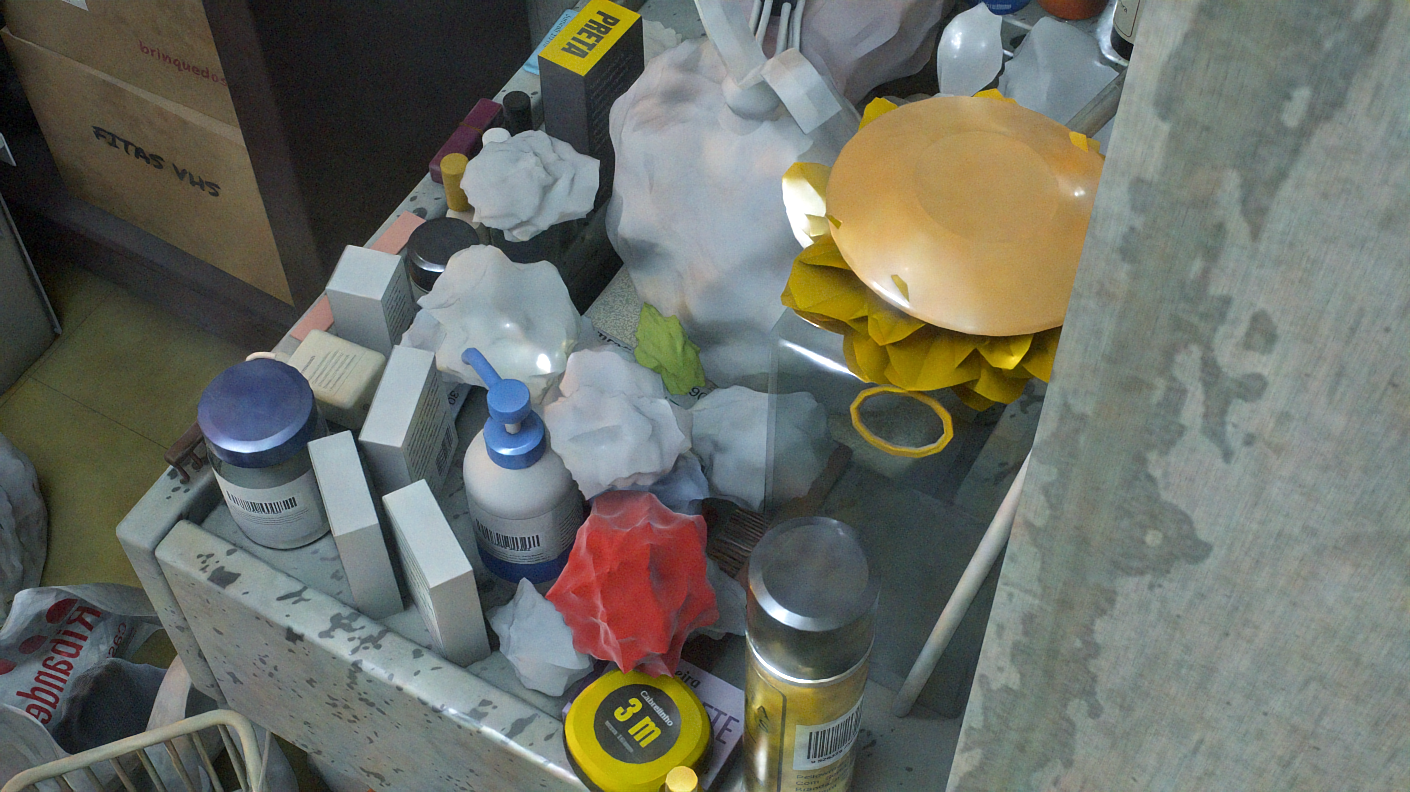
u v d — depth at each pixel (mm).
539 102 1218
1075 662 511
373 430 975
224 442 963
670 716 922
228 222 1996
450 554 931
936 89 1373
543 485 950
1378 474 389
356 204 1862
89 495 2020
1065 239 741
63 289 2186
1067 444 438
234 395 980
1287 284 362
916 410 1125
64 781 1525
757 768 886
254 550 1042
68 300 2177
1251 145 341
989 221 739
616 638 901
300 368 1053
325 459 965
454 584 929
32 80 1998
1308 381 379
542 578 1009
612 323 1167
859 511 1055
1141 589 467
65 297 2179
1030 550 480
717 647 1001
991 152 760
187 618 1076
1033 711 544
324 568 1035
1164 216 366
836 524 780
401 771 1080
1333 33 313
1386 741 461
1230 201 354
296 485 993
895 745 971
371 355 1054
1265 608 446
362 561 965
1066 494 453
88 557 1974
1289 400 387
